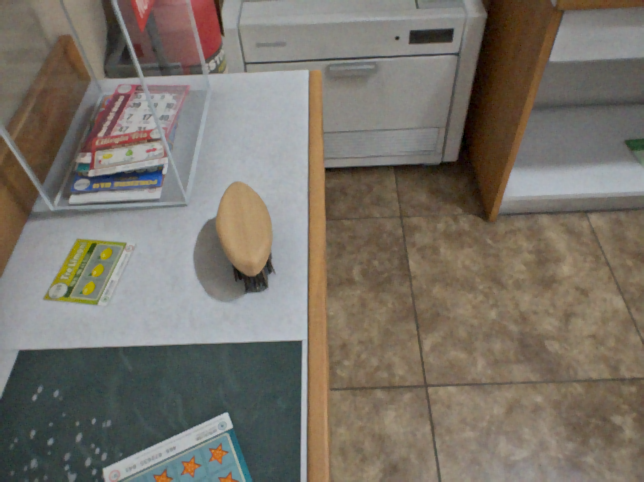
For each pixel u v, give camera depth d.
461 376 1.431
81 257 0.528
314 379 0.435
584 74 1.857
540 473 1.266
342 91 1.672
